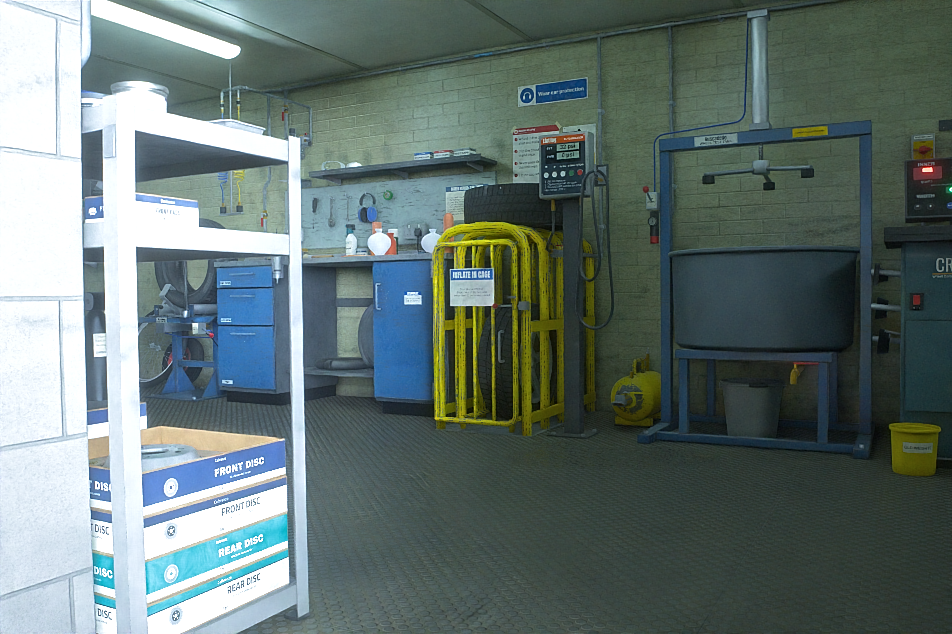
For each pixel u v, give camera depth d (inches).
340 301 212.93
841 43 155.33
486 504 101.83
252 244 60.65
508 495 106.31
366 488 110.89
